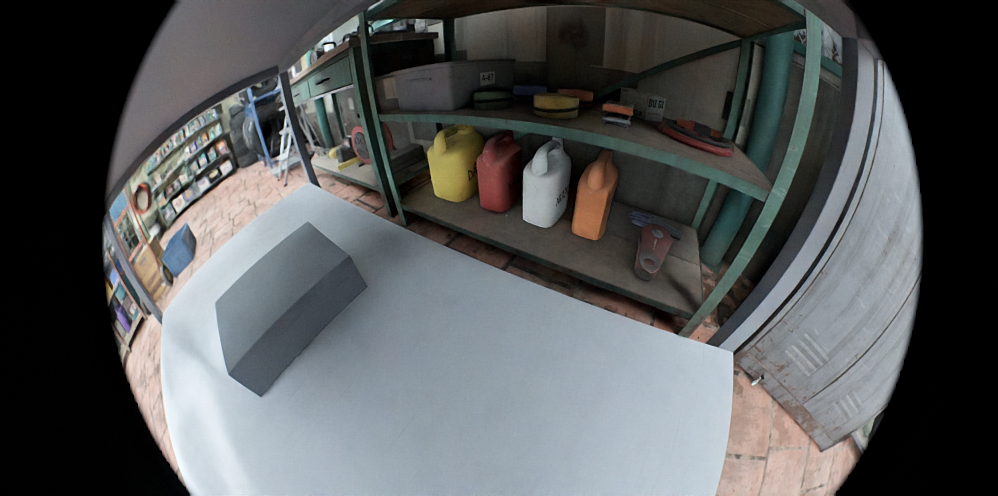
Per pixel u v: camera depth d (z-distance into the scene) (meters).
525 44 0.855
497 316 0.473
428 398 0.342
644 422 0.294
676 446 0.248
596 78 0.812
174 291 0.567
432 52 0.977
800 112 0.192
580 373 0.377
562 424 0.310
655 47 0.625
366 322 0.449
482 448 0.283
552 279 0.853
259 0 0.119
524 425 0.312
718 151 0.424
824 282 0.245
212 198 1.845
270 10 0.176
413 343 0.421
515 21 0.804
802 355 0.296
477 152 0.983
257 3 0.123
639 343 0.410
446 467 0.255
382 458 0.250
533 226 0.888
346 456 0.237
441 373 0.379
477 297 0.509
